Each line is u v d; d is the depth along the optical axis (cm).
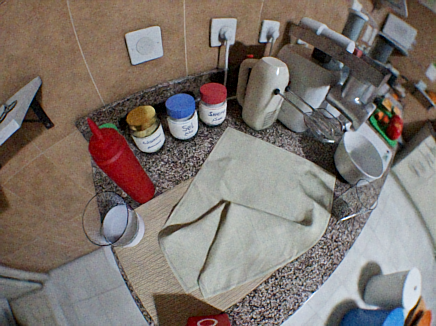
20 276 34.3
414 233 106.7
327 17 49.3
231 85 54.1
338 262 25.7
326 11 45.9
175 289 21.9
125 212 28.0
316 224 28.8
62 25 14.2
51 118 25.4
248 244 26.9
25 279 39.7
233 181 34.4
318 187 35.5
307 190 34.7
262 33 43.3
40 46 13.4
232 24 36.2
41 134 25.3
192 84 44.9
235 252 26.2
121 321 63.3
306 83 32.8
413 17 57.1
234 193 32.9
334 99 32.1
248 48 47.1
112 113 35.8
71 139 33.4
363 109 26.7
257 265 25.3
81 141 36.3
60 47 17.1
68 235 58.4
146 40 28.3
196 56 40.2
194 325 15.9
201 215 29.8
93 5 15.7
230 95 52.2
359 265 95.6
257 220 29.3
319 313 75.9
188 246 25.9
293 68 33.7
